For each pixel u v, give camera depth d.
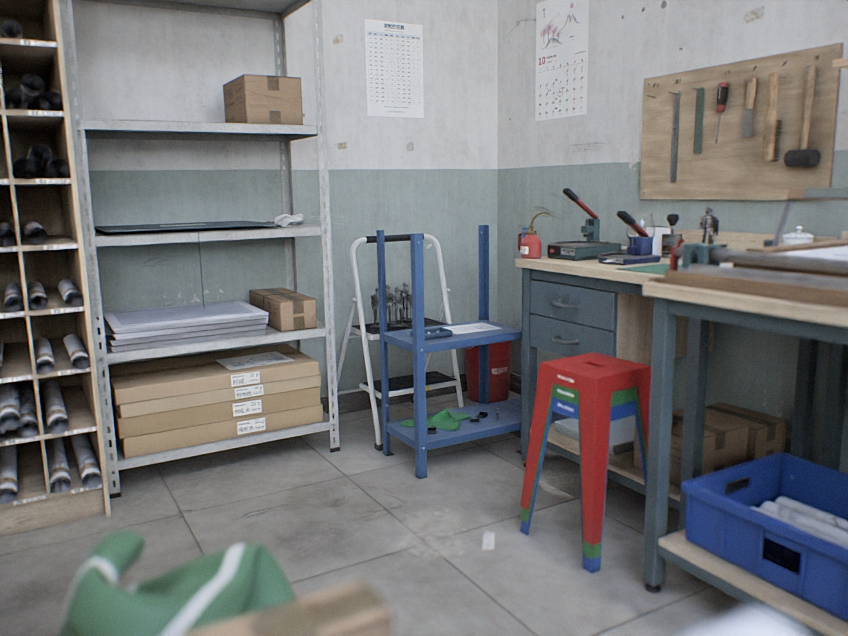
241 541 2.193
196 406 2.640
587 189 3.100
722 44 2.453
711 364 2.630
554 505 2.403
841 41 2.108
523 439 2.721
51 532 2.275
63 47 2.242
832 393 2.177
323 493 2.529
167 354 2.541
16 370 2.255
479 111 3.553
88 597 0.891
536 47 3.294
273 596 1.057
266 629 0.686
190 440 2.644
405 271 3.481
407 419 2.902
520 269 3.575
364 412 3.437
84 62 2.673
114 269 2.831
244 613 1.041
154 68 2.795
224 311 2.775
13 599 1.902
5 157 2.587
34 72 2.530
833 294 1.375
